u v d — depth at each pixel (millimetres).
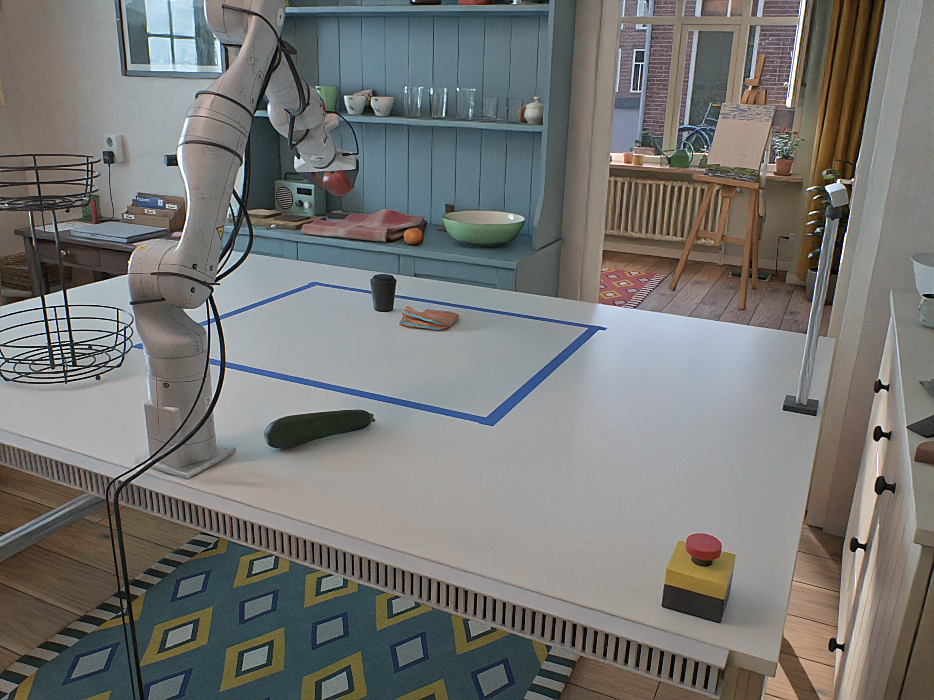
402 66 2837
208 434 1244
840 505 2643
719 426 1448
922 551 1031
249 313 2036
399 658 2049
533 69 2645
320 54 2961
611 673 2028
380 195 3022
